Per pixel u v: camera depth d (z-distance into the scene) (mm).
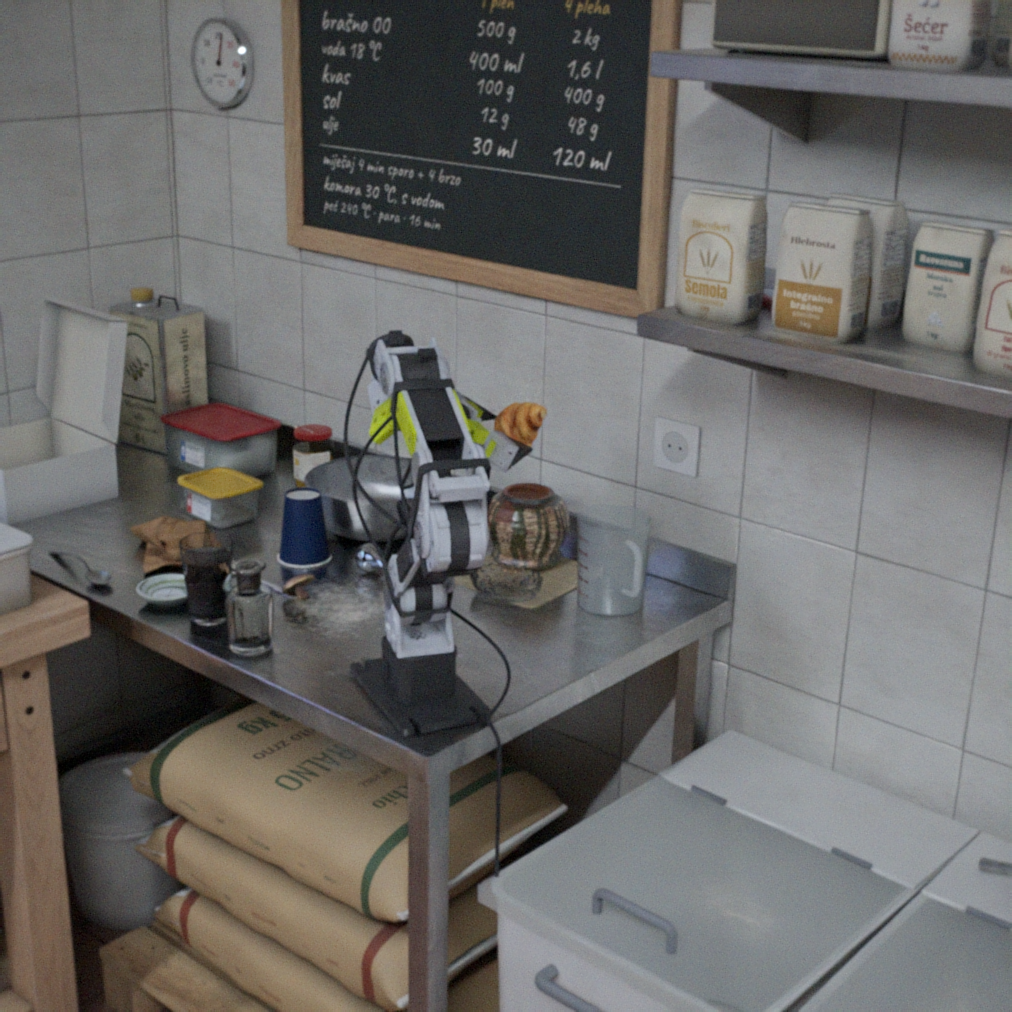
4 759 2335
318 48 2711
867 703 2303
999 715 2161
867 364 1840
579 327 2494
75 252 2967
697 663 2419
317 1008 2457
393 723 1991
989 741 2182
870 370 1839
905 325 1933
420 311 2728
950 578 2159
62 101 2865
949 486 2124
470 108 2512
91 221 2976
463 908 2419
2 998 2501
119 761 3124
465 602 2372
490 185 2524
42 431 2885
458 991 2453
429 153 2597
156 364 2952
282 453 3041
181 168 3078
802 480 2282
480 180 2536
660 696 2576
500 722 2015
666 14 2208
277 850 2407
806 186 2156
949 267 1872
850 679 2313
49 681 3171
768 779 2310
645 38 2254
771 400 2283
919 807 2244
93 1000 2807
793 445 2277
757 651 2417
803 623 2345
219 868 2551
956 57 1716
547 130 2417
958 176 2005
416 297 2726
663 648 2285
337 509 2539
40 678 2323
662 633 2282
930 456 2132
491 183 2522
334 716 2020
